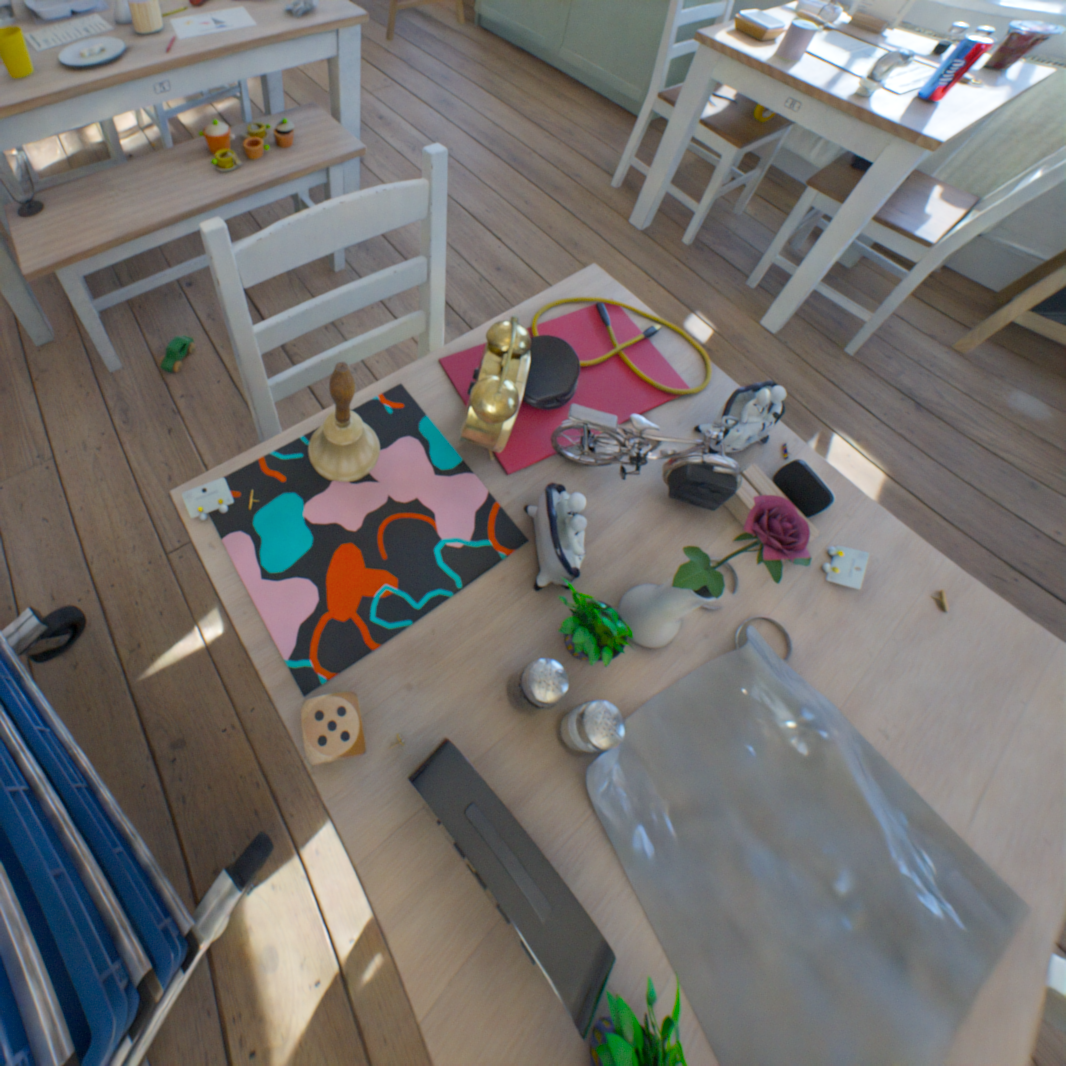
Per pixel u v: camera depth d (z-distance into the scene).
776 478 0.635
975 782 0.472
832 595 0.565
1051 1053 0.884
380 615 0.550
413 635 0.540
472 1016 0.377
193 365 1.662
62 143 2.423
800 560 0.409
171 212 1.405
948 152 1.654
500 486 0.647
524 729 0.486
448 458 0.667
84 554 1.295
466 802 0.382
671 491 0.614
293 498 0.629
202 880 0.922
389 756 0.470
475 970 0.388
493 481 0.651
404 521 0.616
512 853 0.363
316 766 0.464
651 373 0.752
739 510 0.613
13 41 1.209
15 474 1.410
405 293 1.875
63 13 1.508
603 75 2.734
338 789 0.453
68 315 1.772
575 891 0.415
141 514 1.362
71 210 1.406
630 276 1.964
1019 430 1.585
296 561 0.583
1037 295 1.617
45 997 0.442
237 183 1.488
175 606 1.225
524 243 2.055
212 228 0.693
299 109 1.744
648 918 0.408
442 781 0.390
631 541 0.605
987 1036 0.395
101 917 0.580
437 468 0.658
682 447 0.683
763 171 2.061
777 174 2.451
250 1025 0.831
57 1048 0.422
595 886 0.417
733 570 0.577
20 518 1.334
